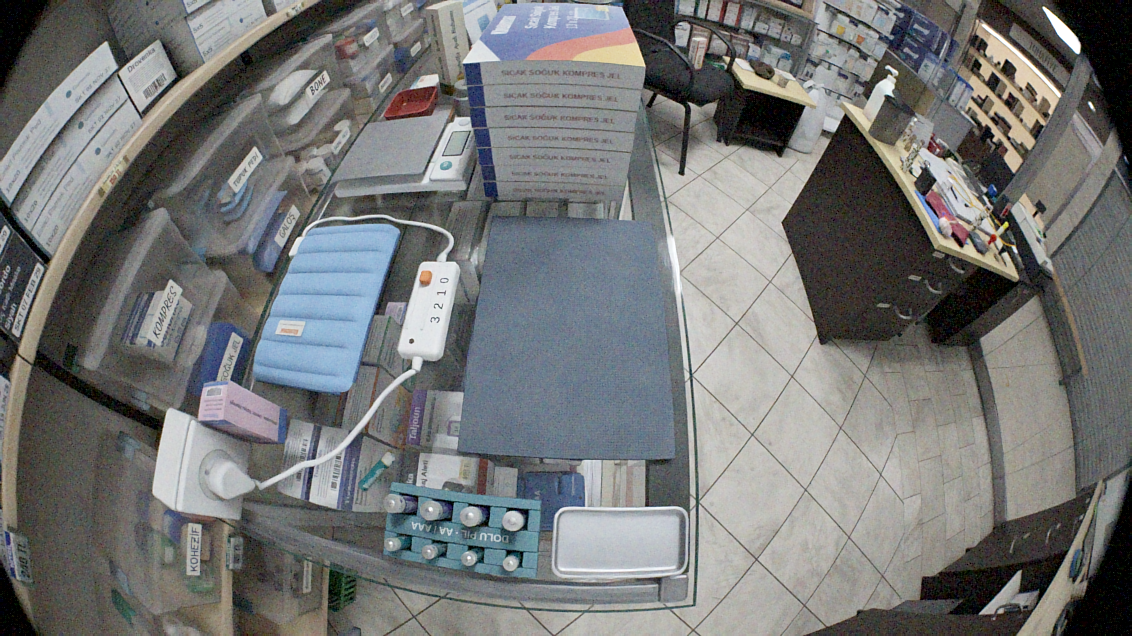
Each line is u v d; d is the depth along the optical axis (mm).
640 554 258
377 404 315
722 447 1141
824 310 1288
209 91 519
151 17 171
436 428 512
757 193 1731
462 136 462
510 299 369
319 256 374
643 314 360
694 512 1044
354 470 391
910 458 1040
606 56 286
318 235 393
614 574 246
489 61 282
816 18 1435
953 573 594
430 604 908
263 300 628
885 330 1157
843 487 1030
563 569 254
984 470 916
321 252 383
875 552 882
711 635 836
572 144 366
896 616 551
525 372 333
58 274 132
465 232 560
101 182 179
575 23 340
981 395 1122
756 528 1000
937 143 894
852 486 1027
